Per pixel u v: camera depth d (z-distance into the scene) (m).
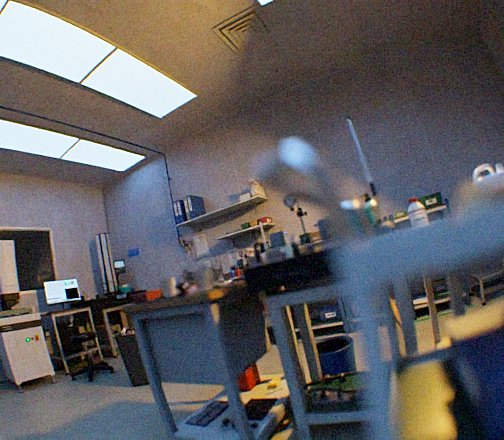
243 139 3.604
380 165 2.885
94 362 3.287
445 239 0.195
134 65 2.226
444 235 0.196
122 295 3.821
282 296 1.070
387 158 2.852
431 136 2.638
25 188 3.384
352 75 3.005
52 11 1.269
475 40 2.289
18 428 1.151
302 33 2.372
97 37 1.727
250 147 3.558
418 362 0.607
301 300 1.038
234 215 3.633
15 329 2.178
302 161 0.247
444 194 2.587
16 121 2.228
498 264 2.301
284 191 0.334
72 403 1.800
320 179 0.240
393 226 0.907
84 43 1.727
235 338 1.120
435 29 2.342
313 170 0.243
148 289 4.279
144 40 1.998
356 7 2.053
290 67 2.909
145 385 2.212
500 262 2.291
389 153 2.842
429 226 0.201
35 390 2.071
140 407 1.726
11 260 2.490
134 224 4.440
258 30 2.212
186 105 3.194
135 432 1.338
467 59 2.377
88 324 3.739
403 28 2.364
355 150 3.003
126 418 1.541
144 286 4.320
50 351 3.112
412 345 0.858
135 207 4.439
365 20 2.242
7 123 2.151
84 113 2.677
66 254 3.853
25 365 2.130
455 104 2.498
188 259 3.936
